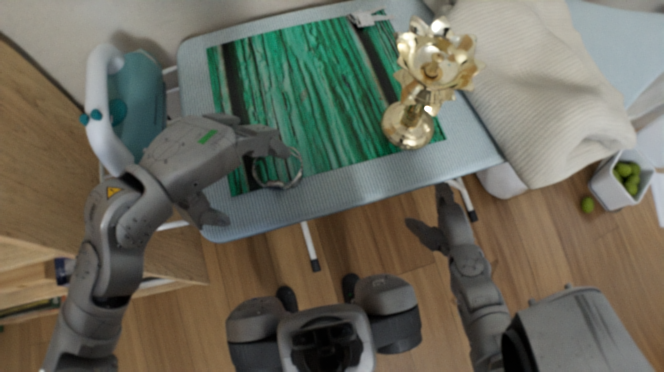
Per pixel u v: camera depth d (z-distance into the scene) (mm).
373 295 543
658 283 1186
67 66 506
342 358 400
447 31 339
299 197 434
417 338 523
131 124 409
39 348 1088
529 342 135
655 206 1307
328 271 1229
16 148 386
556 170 384
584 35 546
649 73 522
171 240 957
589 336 133
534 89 403
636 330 1123
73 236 488
